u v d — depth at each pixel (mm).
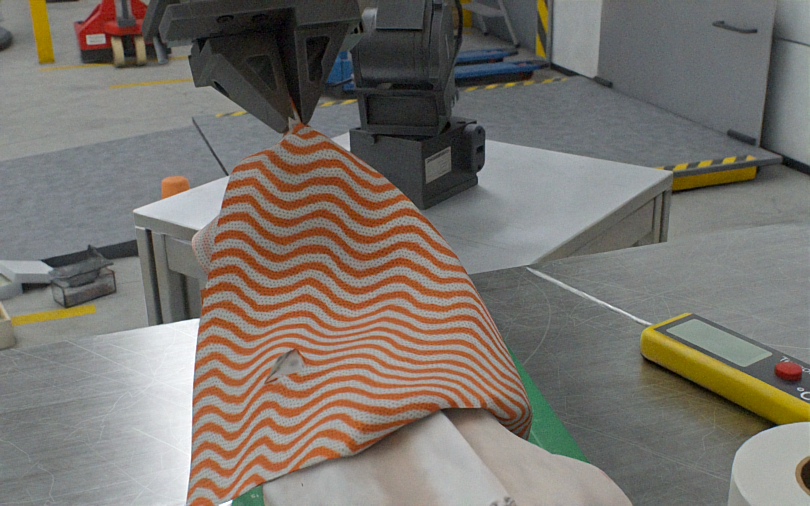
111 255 3081
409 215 482
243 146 3906
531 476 380
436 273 473
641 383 575
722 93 3892
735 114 3835
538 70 5444
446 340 447
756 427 529
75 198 3506
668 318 651
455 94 957
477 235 876
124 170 3747
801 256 740
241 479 418
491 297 688
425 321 456
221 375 464
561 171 1038
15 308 2773
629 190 977
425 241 480
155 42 488
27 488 495
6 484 499
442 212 932
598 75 4769
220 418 452
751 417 538
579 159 1075
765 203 3405
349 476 375
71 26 7201
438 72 869
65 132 4493
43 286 2908
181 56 6058
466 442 383
